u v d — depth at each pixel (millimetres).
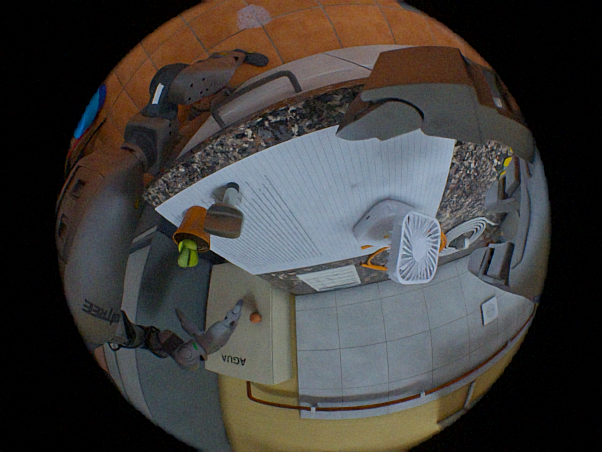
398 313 500
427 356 380
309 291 621
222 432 334
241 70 661
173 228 610
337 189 221
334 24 448
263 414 425
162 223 560
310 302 630
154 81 177
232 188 197
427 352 388
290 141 164
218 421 377
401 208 220
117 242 156
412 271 201
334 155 179
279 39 531
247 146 166
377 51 323
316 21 437
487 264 78
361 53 330
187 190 205
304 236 309
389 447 167
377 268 449
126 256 195
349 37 513
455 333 374
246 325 523
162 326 434
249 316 537
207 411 377
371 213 247
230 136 154
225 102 210
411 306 494
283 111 138
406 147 166
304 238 315
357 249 360
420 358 387
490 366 194
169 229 589
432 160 177
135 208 211
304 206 246
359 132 69
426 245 210
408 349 422
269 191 219
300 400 433
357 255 385
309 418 378
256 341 483
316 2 312
